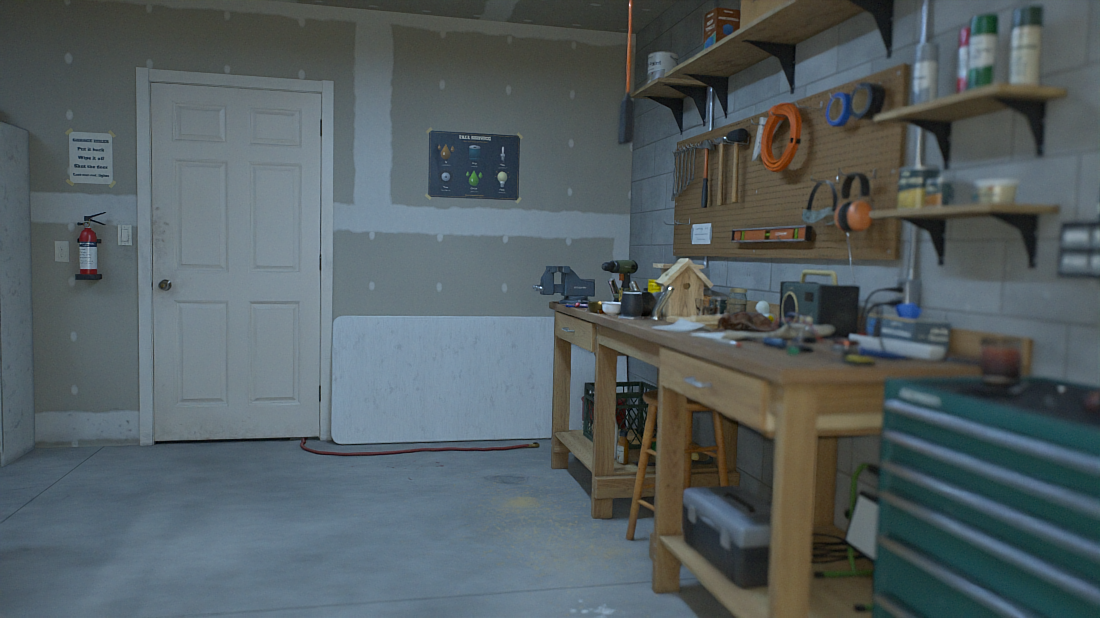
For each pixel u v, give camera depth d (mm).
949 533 1590
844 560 2457
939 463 1620
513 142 4794
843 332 2535
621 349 3026
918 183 2176
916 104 2090
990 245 2093
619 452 3525
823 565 2413
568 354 4119
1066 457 1298
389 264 4682
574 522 3336
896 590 1748
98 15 4243
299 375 4617
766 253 3223
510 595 2610
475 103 4727
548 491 3762
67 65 4227
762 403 1911
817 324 2528
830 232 2776
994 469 1450
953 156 2229
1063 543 1302
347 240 4618
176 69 4348
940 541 1615
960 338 2168
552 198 4875
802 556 1873
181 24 4337
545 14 4562
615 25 4746
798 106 2811
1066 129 1868
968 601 1538
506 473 4052
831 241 2771
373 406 4594
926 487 1657
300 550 2954
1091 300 1799
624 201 4980
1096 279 1787
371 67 4578
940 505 1616
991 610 1481
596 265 4970
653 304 3216
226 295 4490
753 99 3399
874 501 2237
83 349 4344
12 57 4166
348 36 4537
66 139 4251
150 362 4410
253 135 4472
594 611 2508
